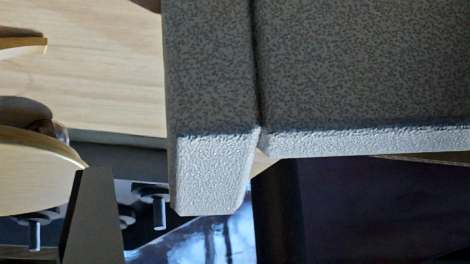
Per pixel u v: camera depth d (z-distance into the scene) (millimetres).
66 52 453
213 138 302
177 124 303
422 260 4060
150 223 717
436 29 313
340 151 317
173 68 311
